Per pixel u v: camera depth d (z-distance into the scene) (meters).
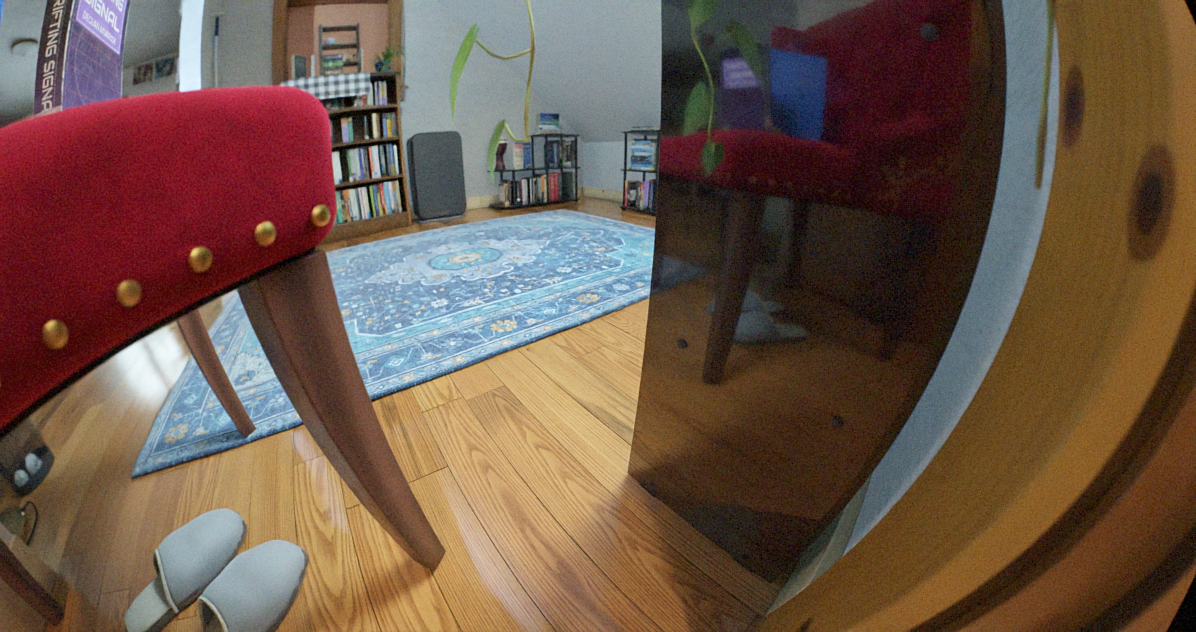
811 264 0.186
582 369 0.663
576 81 2.220
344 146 1.704
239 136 0.087
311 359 0.155
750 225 0.215
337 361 0.175
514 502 0.385
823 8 0.122
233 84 1.197
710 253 0.248
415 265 1.277
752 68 0.174
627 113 2.310
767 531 0.253
